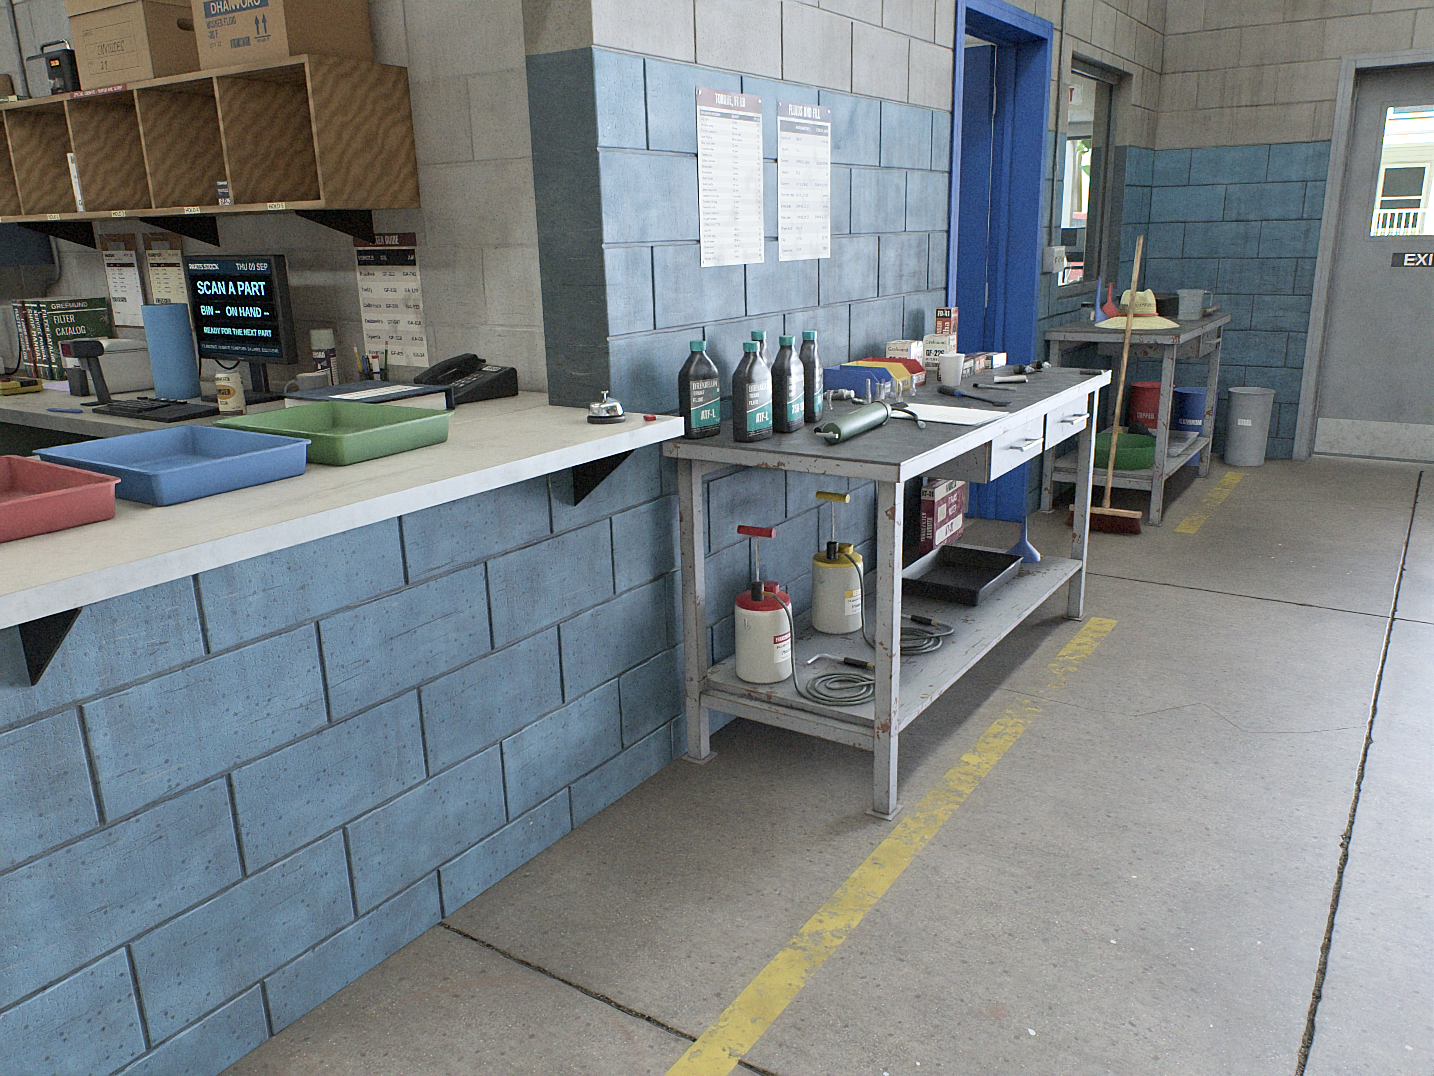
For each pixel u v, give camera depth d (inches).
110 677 63.72
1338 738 116.92
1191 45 240.62
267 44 104.66
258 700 72.23
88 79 120.69
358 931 82.12
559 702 98.31
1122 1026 76.02
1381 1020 76.02
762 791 108.75
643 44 95.83
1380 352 240.61
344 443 76.91
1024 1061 73.07
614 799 107.33
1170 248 253.00
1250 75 235.89
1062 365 212.57
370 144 107.79
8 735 59.44
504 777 93.64
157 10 113.58
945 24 147.15
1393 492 218.66
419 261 116.22
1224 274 248.14
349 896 80.96
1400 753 113.37
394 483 71.93
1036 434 127.28
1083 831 100.32
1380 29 221.57
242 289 121.42
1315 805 103.80
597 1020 77.78
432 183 112.43
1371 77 229.43
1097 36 203.22
